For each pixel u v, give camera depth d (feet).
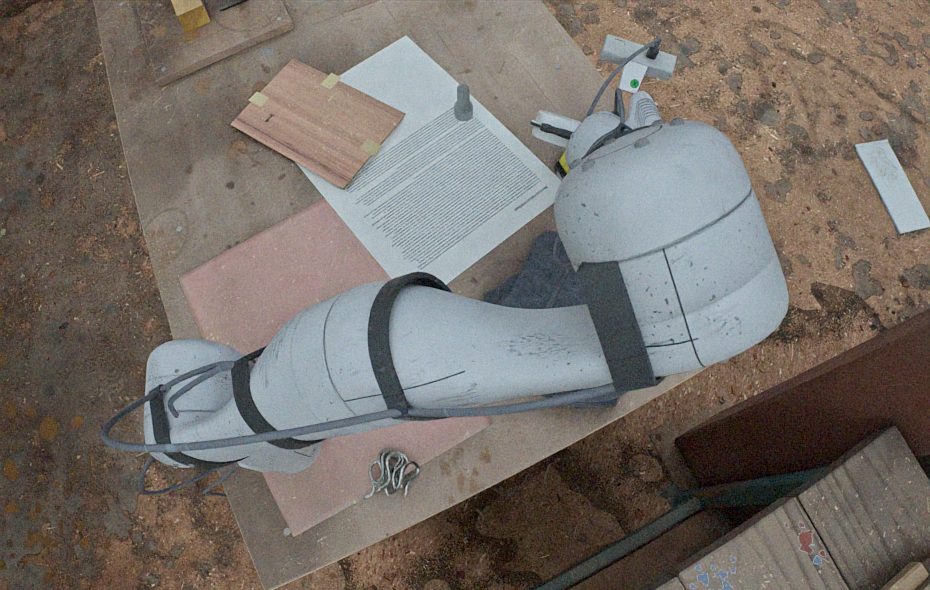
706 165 0.749
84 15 7.125
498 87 3.197
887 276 5.582
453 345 1.045
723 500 3.860
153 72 3.302
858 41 6.792
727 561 2.126
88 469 4.951
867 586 2.059
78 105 6.523
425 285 1.273
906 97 6.462
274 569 2.311
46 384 5.248
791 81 6.512
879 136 6.233
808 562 2.109
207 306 2.744
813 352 5.304
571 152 1.822
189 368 1.528
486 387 1.010
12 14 7.213
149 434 1.486
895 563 2.085
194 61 3.245
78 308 5.543
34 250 5.797
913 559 2.087
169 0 3.455
